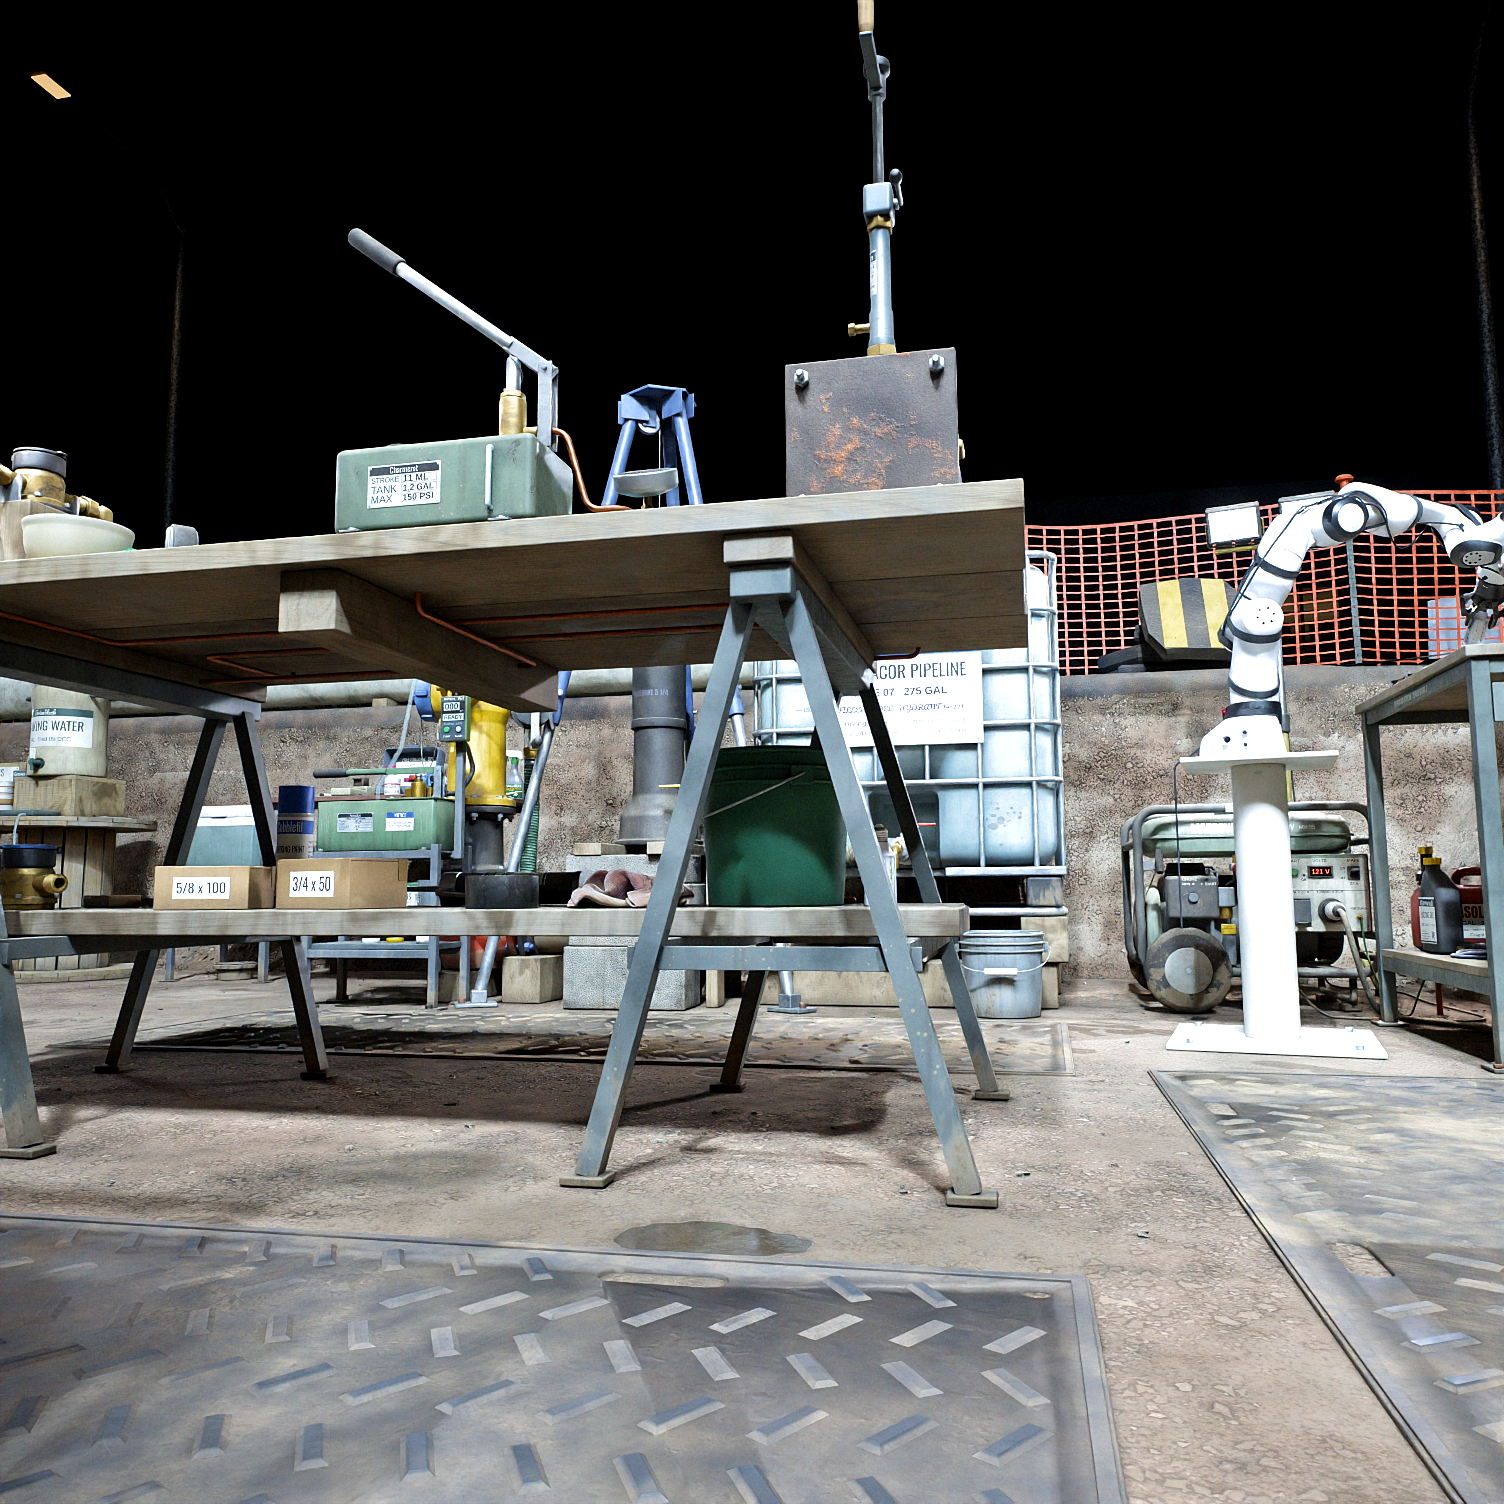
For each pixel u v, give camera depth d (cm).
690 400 416.4
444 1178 155.5
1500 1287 108.5
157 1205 143.1
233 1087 228.8
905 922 158.0
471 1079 236.0
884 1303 106.2
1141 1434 81.7
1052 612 374.6
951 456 157.5
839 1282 110.6
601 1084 151.1
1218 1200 141.8
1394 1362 92.3
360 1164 164.0
